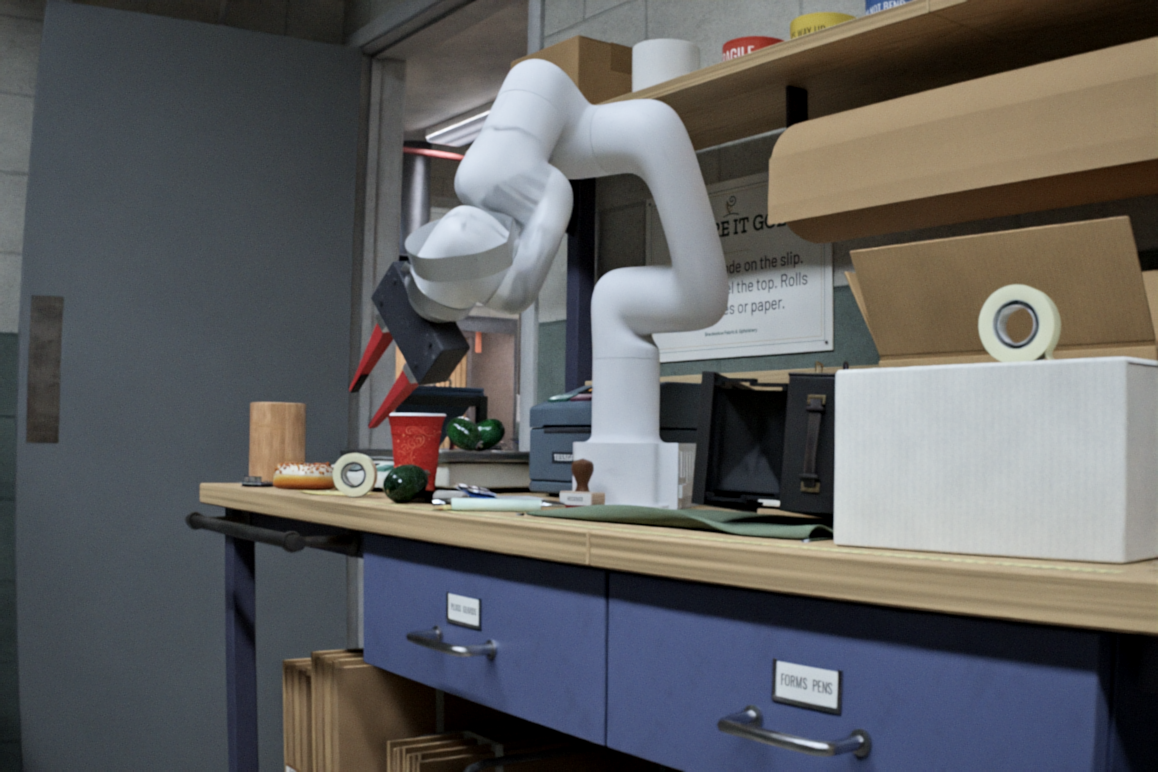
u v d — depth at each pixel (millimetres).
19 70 2883
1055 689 713
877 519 877
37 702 2728
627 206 2321
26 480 2746
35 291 2776
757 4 2051
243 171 3097
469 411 8712
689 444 1463
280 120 3160
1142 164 1225
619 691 1061
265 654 3080
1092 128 1240
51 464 2784
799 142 1612
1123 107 1210
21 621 2719
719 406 1135
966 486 820
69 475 2809
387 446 3363
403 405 3824
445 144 8090
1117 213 1492
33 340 2768
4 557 2829
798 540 966
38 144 2785
